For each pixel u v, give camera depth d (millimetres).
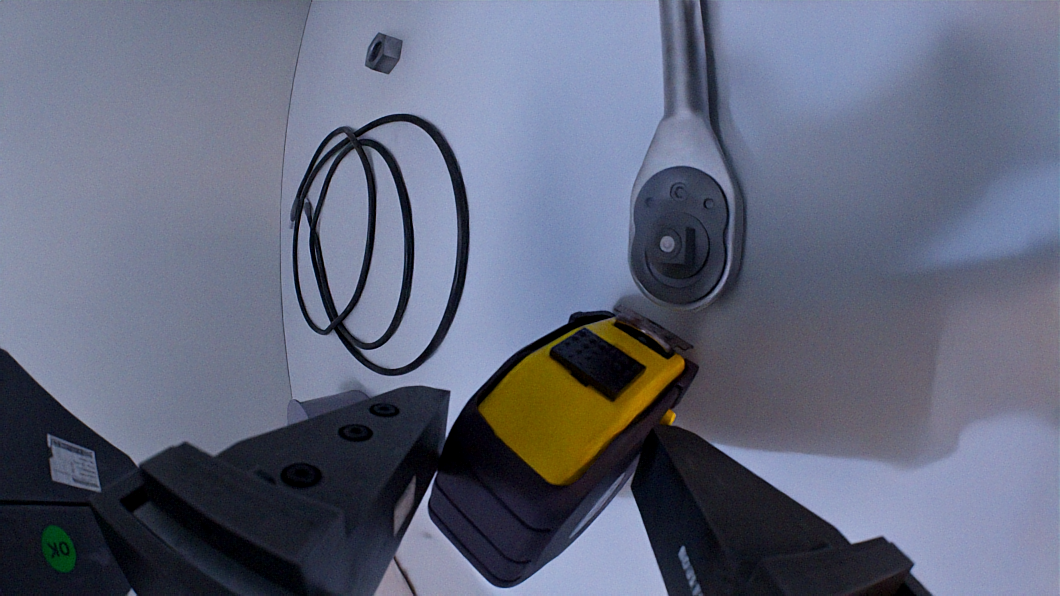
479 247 206
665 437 105
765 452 121
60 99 143
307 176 369
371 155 278
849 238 98
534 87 174
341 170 316
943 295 76
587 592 179
